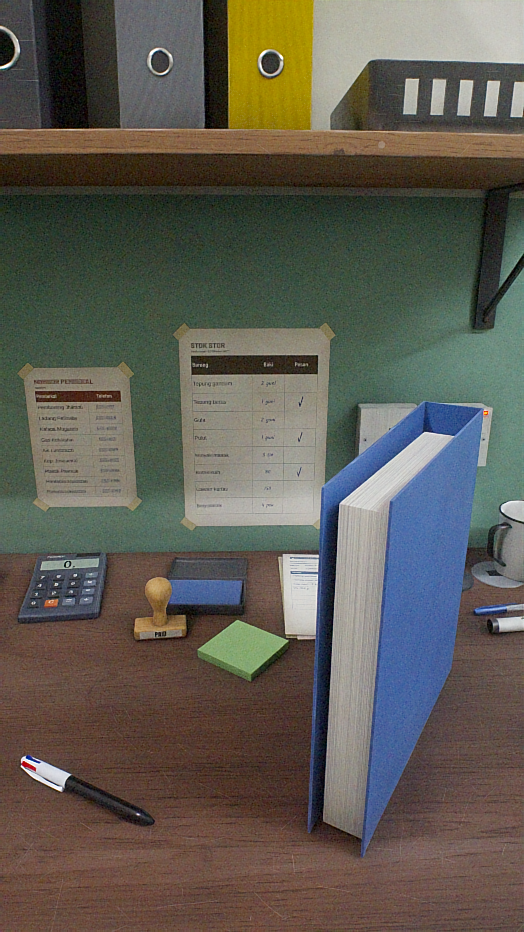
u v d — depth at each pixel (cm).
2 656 72.4
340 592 43.2
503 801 53.5
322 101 78.3
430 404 62.9
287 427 92.1
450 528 55.6
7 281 84.0
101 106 77.6
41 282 84.2
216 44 75.8
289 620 79.0
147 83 53.1
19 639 75.6
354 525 41.2
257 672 69.3
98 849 49.1
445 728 61.8
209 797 54.0
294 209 82.3
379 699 44.0
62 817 51.8
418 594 49.0
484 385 91.1
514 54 77.2
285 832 50.7
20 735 60.6
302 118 54.3
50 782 55.3
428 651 56.6
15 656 72.5
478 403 91.6
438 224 83.6
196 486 94.6
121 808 51.6
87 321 86.1
